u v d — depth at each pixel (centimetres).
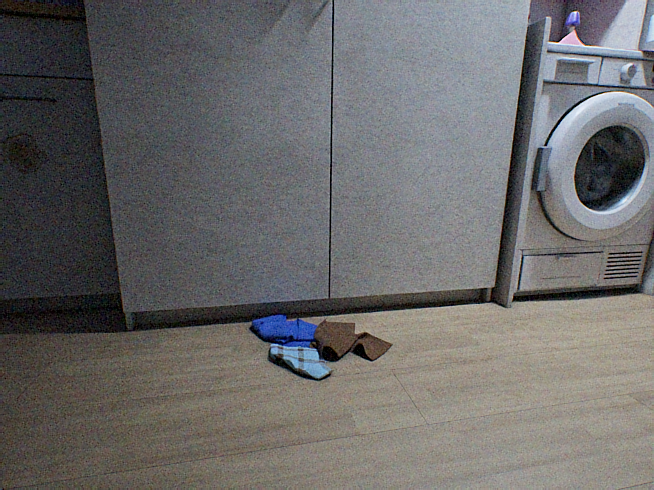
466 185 117.8
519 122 117.9
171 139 96.3
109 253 114.9
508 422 71.7
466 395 79.7
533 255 129.5
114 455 62.5
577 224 124.3
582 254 133.2
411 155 111.5
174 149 97.0
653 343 103.7
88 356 93.0
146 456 62.4
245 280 109.4
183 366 89.2
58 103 103.0
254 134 100.5
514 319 118.1
